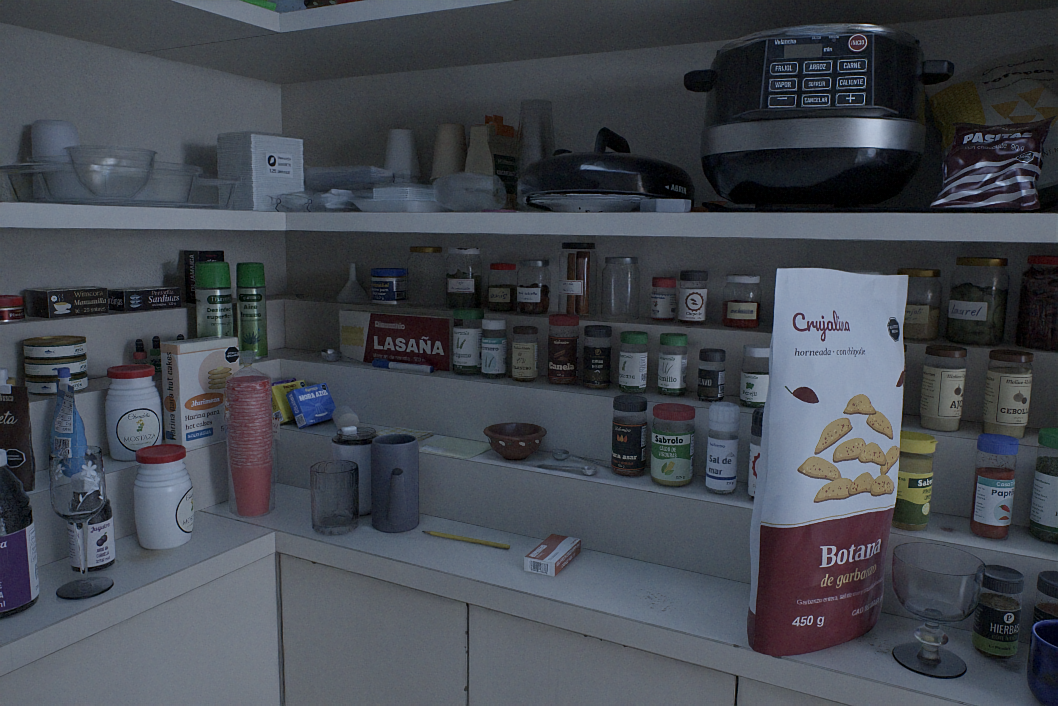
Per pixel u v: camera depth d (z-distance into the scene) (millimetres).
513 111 1638
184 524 1271
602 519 1268
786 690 985
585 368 1418
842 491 954
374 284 1741
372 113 1805
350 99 1829
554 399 1413
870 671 938
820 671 948
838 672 938
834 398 953
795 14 1250
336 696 1355
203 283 1566
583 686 1122
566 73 1573
